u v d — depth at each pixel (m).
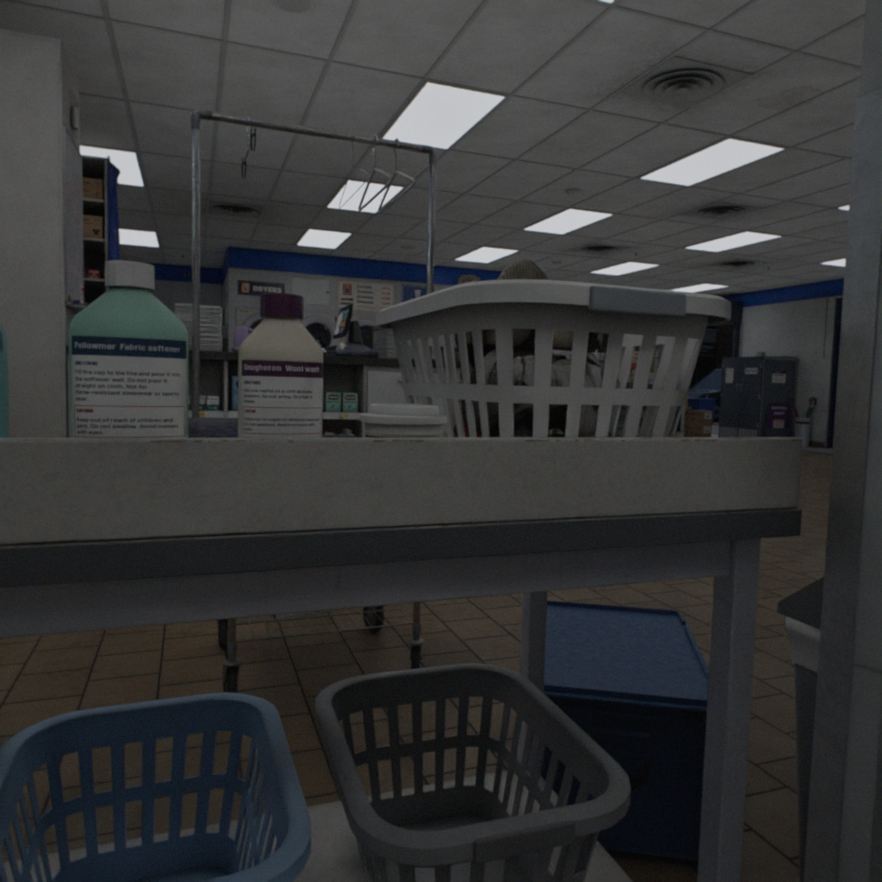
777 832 1.502
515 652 2.473
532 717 1.118
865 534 0.758
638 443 0.719
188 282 12.486
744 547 0.813
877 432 0.745
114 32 4.014
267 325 0.644
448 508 0.652
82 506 0.545
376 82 4.587
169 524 0.568
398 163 6.275
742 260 10.418
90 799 1.011
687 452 0.742
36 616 0.570
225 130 5.559
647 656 1.626
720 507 0.763
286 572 0.638
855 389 0.767
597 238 9.179
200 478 0.573
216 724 1.082
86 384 0.589
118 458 0.551
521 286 0.726
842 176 6.290
